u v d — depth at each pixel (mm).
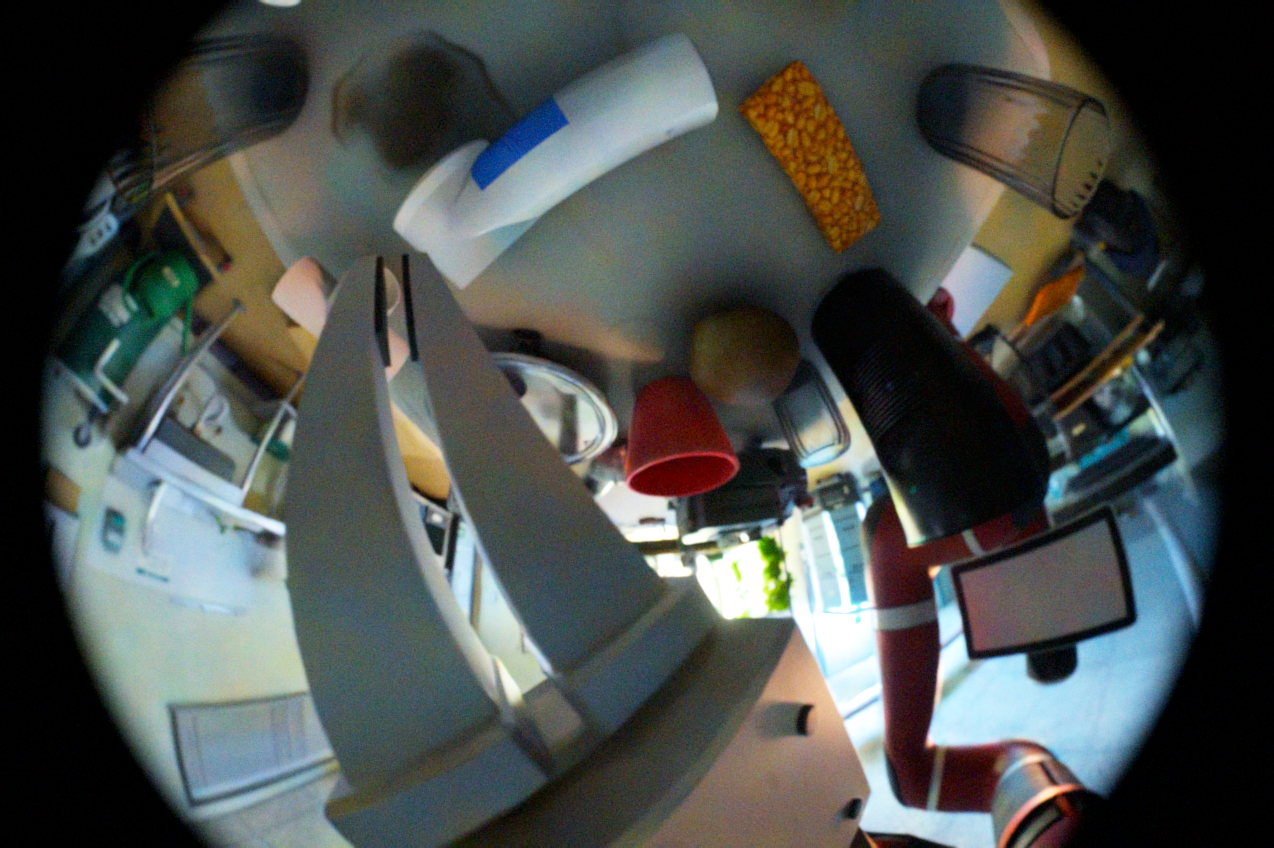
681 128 67
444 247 86
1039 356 748
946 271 134
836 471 2963
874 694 1322
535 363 189
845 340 160
